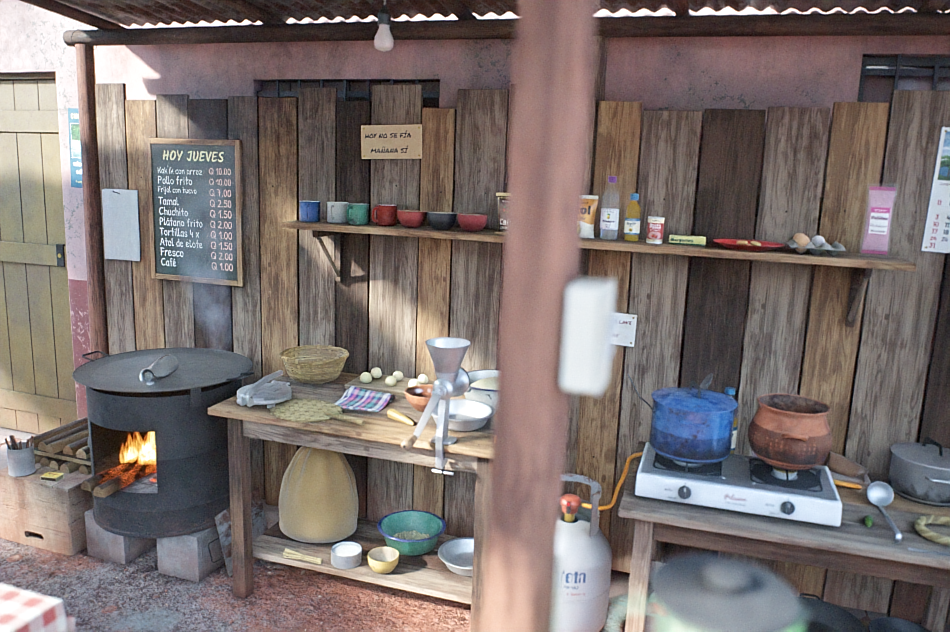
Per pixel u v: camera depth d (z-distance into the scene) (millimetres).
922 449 2381
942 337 2507
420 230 2752
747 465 2386
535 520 831
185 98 3230
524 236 772
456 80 3112
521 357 797
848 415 2876
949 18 2337
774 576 811
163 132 3293
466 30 2809
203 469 2847
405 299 3080
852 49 2660
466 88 3104
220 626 2602
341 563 2703
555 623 966
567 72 737
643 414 2864
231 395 2929
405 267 3055
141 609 2678
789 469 2237
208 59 3446
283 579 2918
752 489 2206
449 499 3177
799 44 2709
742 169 2606
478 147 2877
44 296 4084
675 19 2586
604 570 2440
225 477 2940
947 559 1981
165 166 3302
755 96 2784
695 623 726
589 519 2542
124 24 3477
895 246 2502
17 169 3990
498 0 2842
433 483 3186
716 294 2705
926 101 2401
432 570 2723
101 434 3052
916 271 2496
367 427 2487
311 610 2722
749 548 2189
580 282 805
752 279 2660
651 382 2834
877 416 2611
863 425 2630
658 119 2663
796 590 2803
